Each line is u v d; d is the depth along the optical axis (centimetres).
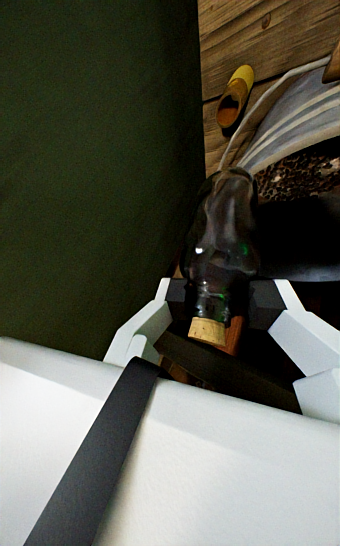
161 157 22.1
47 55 9.4
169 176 25.4
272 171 22.4
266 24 13.6
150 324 5.7
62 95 10.5
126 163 16.9
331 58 8.8
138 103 16.2
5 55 8.1
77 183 12.9
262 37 14.3
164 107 19.9
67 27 9.9
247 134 21.0
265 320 5.4
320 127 7.8
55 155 11.1
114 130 14.6
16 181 9.6
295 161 20.6
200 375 9.1
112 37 12.4
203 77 18.0
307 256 20.4
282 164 21.6
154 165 21.2
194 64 23.4
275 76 16.6
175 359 10.0
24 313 11.9
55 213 12.0
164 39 17.1
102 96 12.8
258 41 14.6
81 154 12.6
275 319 5.2
